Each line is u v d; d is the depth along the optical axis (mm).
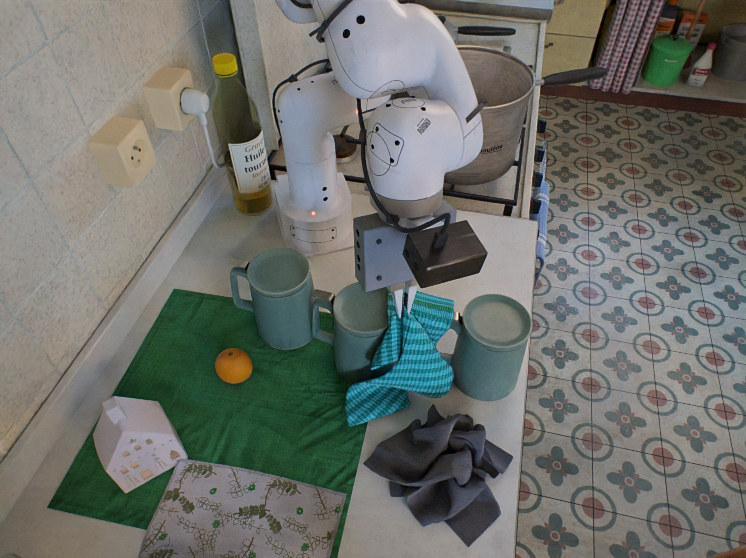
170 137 896
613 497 1550
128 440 622
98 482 694
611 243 2219
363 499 679
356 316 711
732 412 1721
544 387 1785
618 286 2068
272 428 741
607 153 2620
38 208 653
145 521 662
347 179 1089
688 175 2504
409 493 667
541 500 1547
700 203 2376
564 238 2240
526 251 959
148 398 773
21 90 601
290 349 825
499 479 694
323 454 716
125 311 831
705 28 3023
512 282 912
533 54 1495
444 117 533
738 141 2675
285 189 958
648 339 1907
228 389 781
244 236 990
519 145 1218
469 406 762
